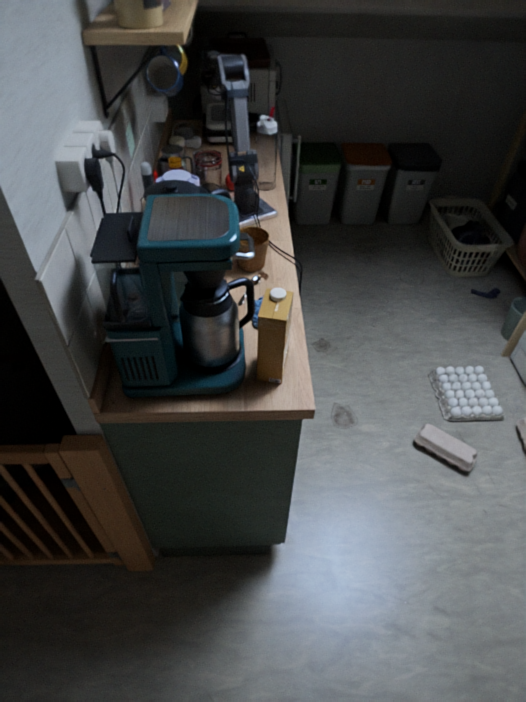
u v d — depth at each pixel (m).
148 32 0.941
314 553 1.671
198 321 0.922
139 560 1.543
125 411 0.987
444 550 1.683
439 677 1.415
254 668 1.426
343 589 1.589
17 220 0.671
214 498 1.317
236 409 0.995
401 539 1.710
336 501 1.809
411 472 1.899
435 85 2.824
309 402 1.011
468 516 1.773
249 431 1.073
